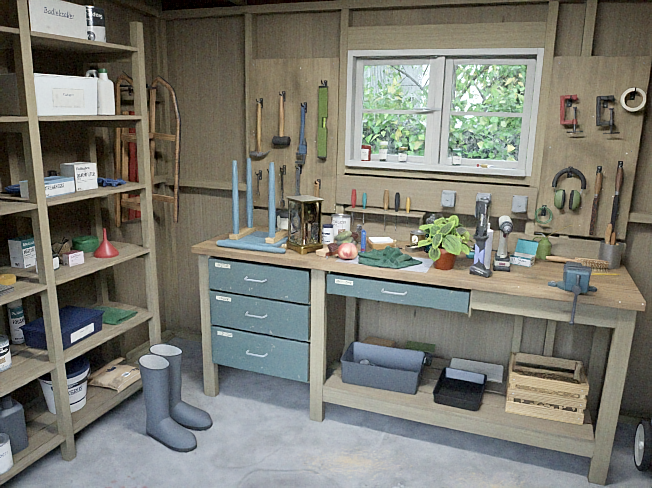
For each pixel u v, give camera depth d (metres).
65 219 2.818
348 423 2.757
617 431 2.714
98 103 2.506
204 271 2.804
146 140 2.662
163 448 2.514
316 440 2.607
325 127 2.994
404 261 2.515
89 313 2.576
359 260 2.519
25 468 2.337
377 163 2.916
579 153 2.565
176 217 3.292
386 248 2.564
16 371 2.191
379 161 2.953
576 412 2.388
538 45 2.533
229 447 2.536
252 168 3.215
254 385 3.118
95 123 2.735
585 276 2.042
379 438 2.633
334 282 2.528
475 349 3.061
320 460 2.457
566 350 2.878
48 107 2.161
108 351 3.064
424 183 2.858
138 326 3.473
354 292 2.503
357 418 2.803
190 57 3.287
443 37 2.678
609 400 2.216
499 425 2.417
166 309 3.717
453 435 2.668
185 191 3.522
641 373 2.766
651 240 2.610
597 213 2.596
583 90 2.498
